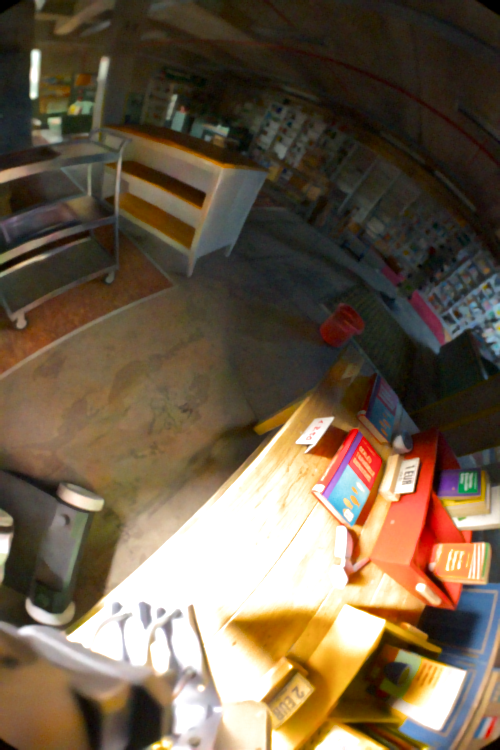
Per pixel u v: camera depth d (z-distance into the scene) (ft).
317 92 9.001
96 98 4.299
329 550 1.146
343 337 5.882
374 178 14.230
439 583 1.169
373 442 1.744
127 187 4.696
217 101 16.250
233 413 4.066
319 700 0.390
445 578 1.123
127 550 2.329
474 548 1.053
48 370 2.919
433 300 17.063
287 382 4.940
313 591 0.971
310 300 7.015
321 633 0.822
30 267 2.967
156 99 12.323
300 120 14.061
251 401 4.340
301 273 7.722
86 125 7.751
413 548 0.992
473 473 1.446
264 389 4.597
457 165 7.712
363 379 2.078
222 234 4.900
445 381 8.646
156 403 3.555
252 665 0.616
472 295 14.429
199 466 3.379
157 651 0.535
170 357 4.048
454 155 6.890
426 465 1.508
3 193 2.271
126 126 2.791
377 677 0.568
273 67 8.649
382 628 0.649
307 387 5.127
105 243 4.648
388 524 1.346
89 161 1.746
